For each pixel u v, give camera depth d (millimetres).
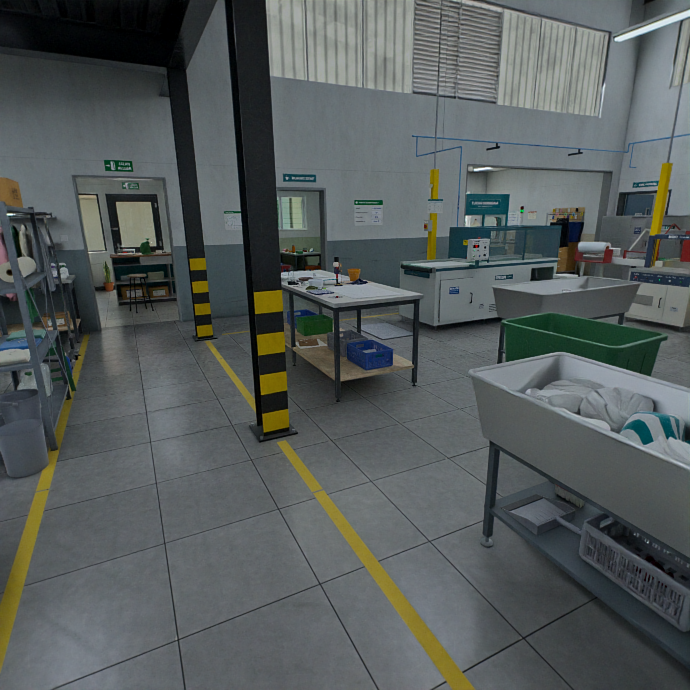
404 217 8571
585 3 9244
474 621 1800
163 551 2204
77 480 2823
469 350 5452
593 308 4427
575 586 1963
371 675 1594
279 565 2103
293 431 3379
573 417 1555
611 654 1661
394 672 1603
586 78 9985
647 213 11624
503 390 1837
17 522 2438
